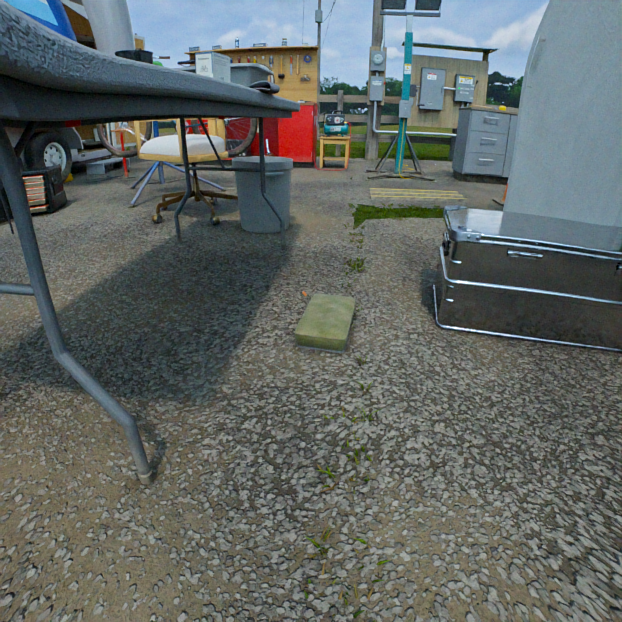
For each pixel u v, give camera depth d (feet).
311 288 5.141
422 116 21.074
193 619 1.617
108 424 2.778
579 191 5.582
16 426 2.663
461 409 3.000
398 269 5.855
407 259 6.288
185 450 2.589
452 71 19.715
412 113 21.075
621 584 1.873
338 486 2.349
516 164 7.416
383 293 5.023
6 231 7.882
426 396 3.142
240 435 2.725
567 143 5.762
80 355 3.594
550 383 3.277
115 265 5.841
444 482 2.368
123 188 12.463
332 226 8.227
